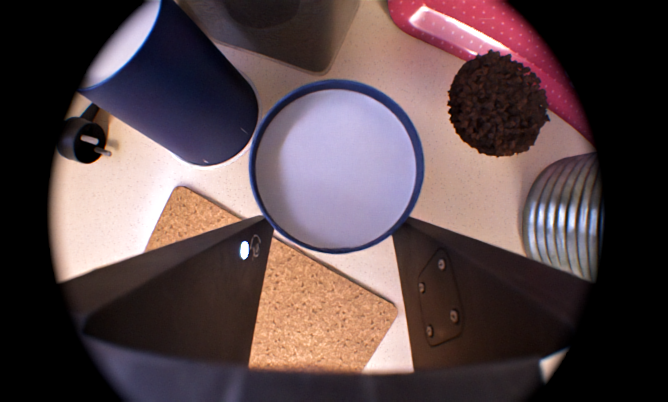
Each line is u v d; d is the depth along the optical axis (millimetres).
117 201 192
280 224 89
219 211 189
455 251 56
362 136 88
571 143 193
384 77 191
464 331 50
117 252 193
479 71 114
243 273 83
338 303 191
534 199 180
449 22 174
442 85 191
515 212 194
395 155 88
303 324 191
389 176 88
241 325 80
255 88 188
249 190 192
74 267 193
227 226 89
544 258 171
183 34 95
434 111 192
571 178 150
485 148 121
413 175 88
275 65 190
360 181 88
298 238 89
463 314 51
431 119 192
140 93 94
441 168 193
